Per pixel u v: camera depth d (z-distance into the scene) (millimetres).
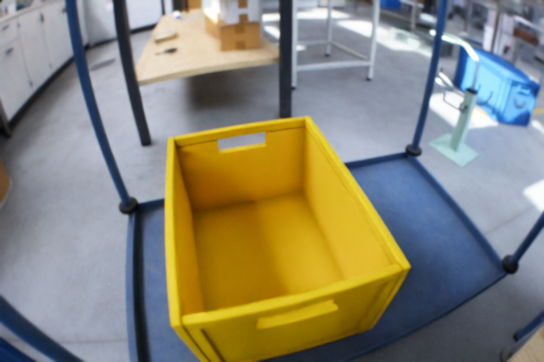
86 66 455
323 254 621
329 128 1301
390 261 384
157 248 644
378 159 869
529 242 470
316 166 619
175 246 385
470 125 1393
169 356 455
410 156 879
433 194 775
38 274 698
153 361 443
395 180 820
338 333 476
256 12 1242
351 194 476
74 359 234
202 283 566
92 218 896
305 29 2903
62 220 882
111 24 3119
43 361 487
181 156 606
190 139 587
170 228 404
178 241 419
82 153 1201
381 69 1954
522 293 640
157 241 660
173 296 324
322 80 1732
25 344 506
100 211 923
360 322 469
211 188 682
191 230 614
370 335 491
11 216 878
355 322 461
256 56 1208
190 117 1394
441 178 1050
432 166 1105
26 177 1076
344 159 1131
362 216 449
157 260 619
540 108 1801
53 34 2038
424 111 777
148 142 1218
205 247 634
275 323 356
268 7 4218
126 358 557
